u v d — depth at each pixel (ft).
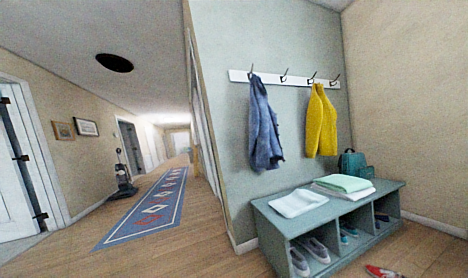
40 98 4.629
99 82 6.335
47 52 4.226
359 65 3.676
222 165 2.659
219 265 2.621
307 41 3.408
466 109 2.401
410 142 3.093
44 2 2.863
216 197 5.807
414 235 2.864
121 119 10.122
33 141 4.230
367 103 3.677
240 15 2.722
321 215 2.133
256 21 2.859
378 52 3.288
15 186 4.100
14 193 4.097
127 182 7.544
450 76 2.480
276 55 3.069
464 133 2.463
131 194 6.937
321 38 3.590
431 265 2.241
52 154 4.633
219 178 3.165
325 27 3.636
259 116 2.421
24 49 4.024
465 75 2.349
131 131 12.126
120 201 6.446
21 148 4.141
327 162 3.798
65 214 4.612
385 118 3.403
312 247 2.428
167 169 14.003
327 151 3.119
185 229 3.834
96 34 3.759
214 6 2.525
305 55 3.395
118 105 9.795
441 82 2.577
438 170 2.809
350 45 3.774
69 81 5.996
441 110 2.637
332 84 3.705
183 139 38.010
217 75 2.578
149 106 10.761
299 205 2.385
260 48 2.911
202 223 4.039
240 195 2.820
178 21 3.612
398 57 3.010
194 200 5.725
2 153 3.991
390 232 2.946
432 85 2.676
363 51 3.542
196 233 3.618
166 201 5.881
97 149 6.859
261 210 2.451
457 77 2.420
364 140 3.907
